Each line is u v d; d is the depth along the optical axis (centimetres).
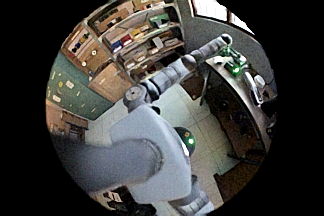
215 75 101.3
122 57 127.6
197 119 113.5
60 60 45.9
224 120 73.7
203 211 5.8
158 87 27.1
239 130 62.4
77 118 165.1
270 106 17.3
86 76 112.3
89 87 111.4
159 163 12.3
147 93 25.1
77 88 95.8
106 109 177.9
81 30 48.7
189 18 64.7
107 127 162.2
